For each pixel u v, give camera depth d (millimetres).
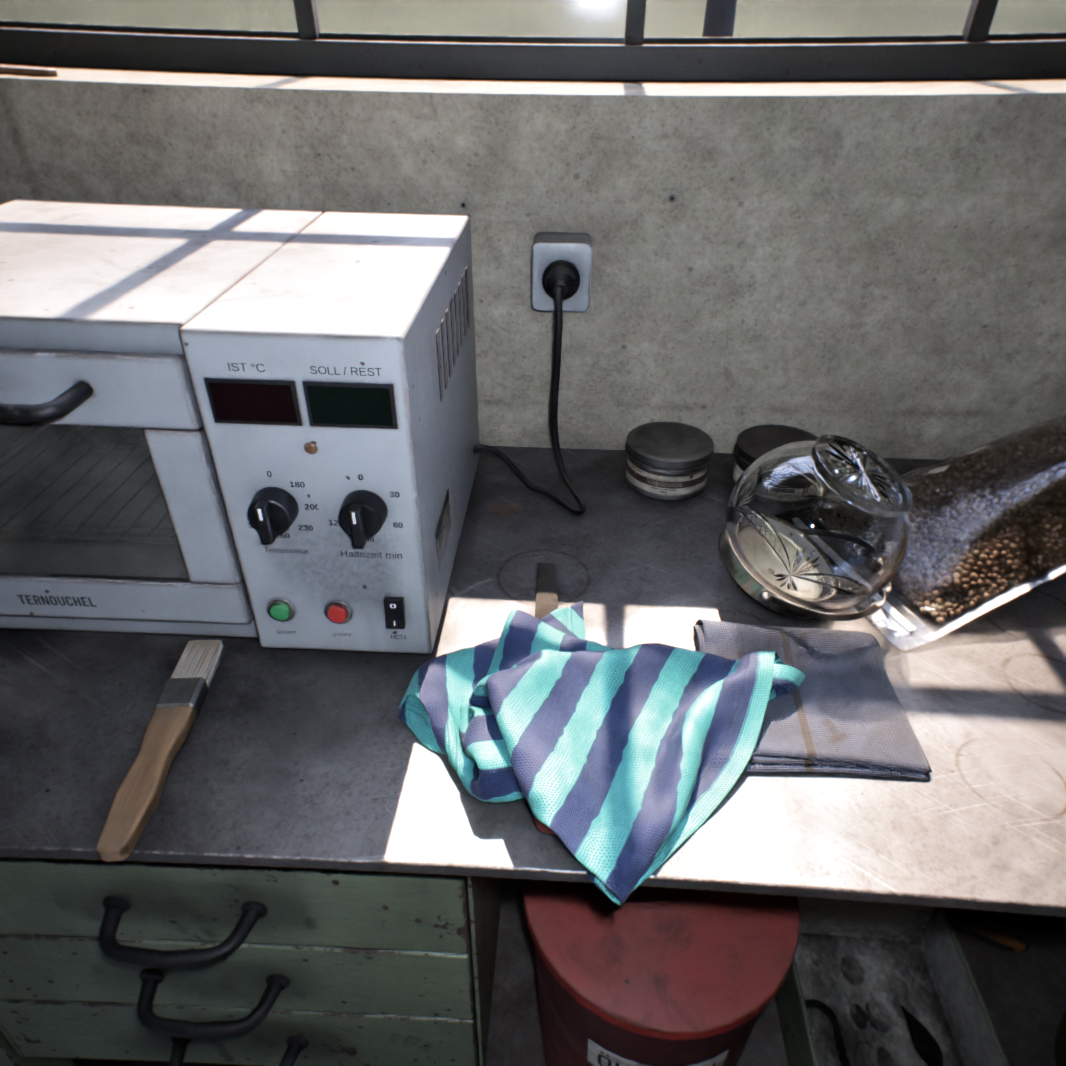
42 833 546
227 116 835
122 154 863
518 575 790
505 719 560
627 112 811
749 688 620
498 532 854
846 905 1188
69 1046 775
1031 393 957
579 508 881
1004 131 805
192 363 529
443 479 693
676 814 542
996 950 1225
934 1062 1091
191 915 636
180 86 822
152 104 833
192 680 640
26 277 603
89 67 962
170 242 695
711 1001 790
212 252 671
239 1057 774
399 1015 717
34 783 580
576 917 855
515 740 547
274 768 590
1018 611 750
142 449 866
